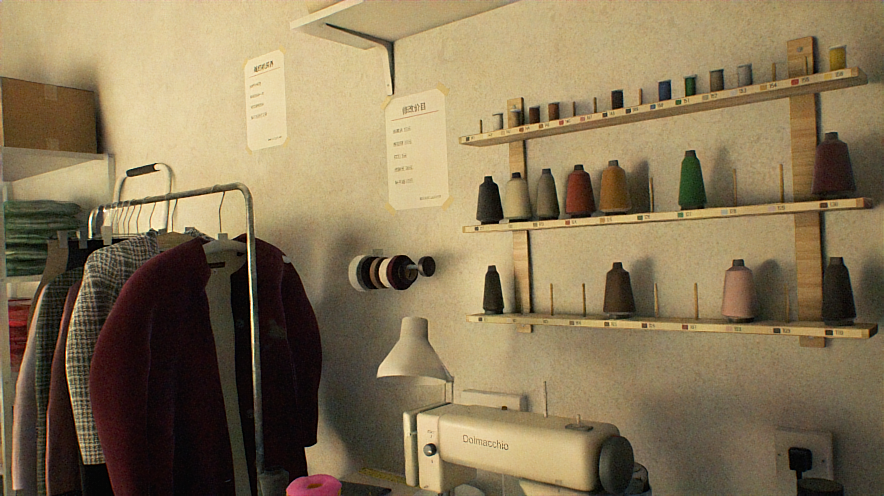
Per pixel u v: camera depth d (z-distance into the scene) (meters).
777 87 1.157
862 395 1.175
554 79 1.541
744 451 1.301
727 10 1.299
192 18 2.490
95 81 3.002
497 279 1.585
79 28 3.090
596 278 1.489
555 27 1.536
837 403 1.199
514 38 1.606
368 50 1.917
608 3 1.453
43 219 2.782
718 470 1.333
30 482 1.964
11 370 2.702
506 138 1.545
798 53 1.212
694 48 1.340
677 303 1.376
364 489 1.666
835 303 1.128
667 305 1.389
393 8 1.603
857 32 1.165
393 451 1.898
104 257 1.760
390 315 1.890
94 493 1.840
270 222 2.226
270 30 2.198
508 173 1.628
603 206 1.381
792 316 1.241
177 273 1.649
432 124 1.774
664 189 1.387
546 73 1.554
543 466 1.058
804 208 1.136
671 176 1.377
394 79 1.856
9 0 3.619
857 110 1.168
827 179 1.125
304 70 2.096
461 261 1.726
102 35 2.948
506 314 1.574
